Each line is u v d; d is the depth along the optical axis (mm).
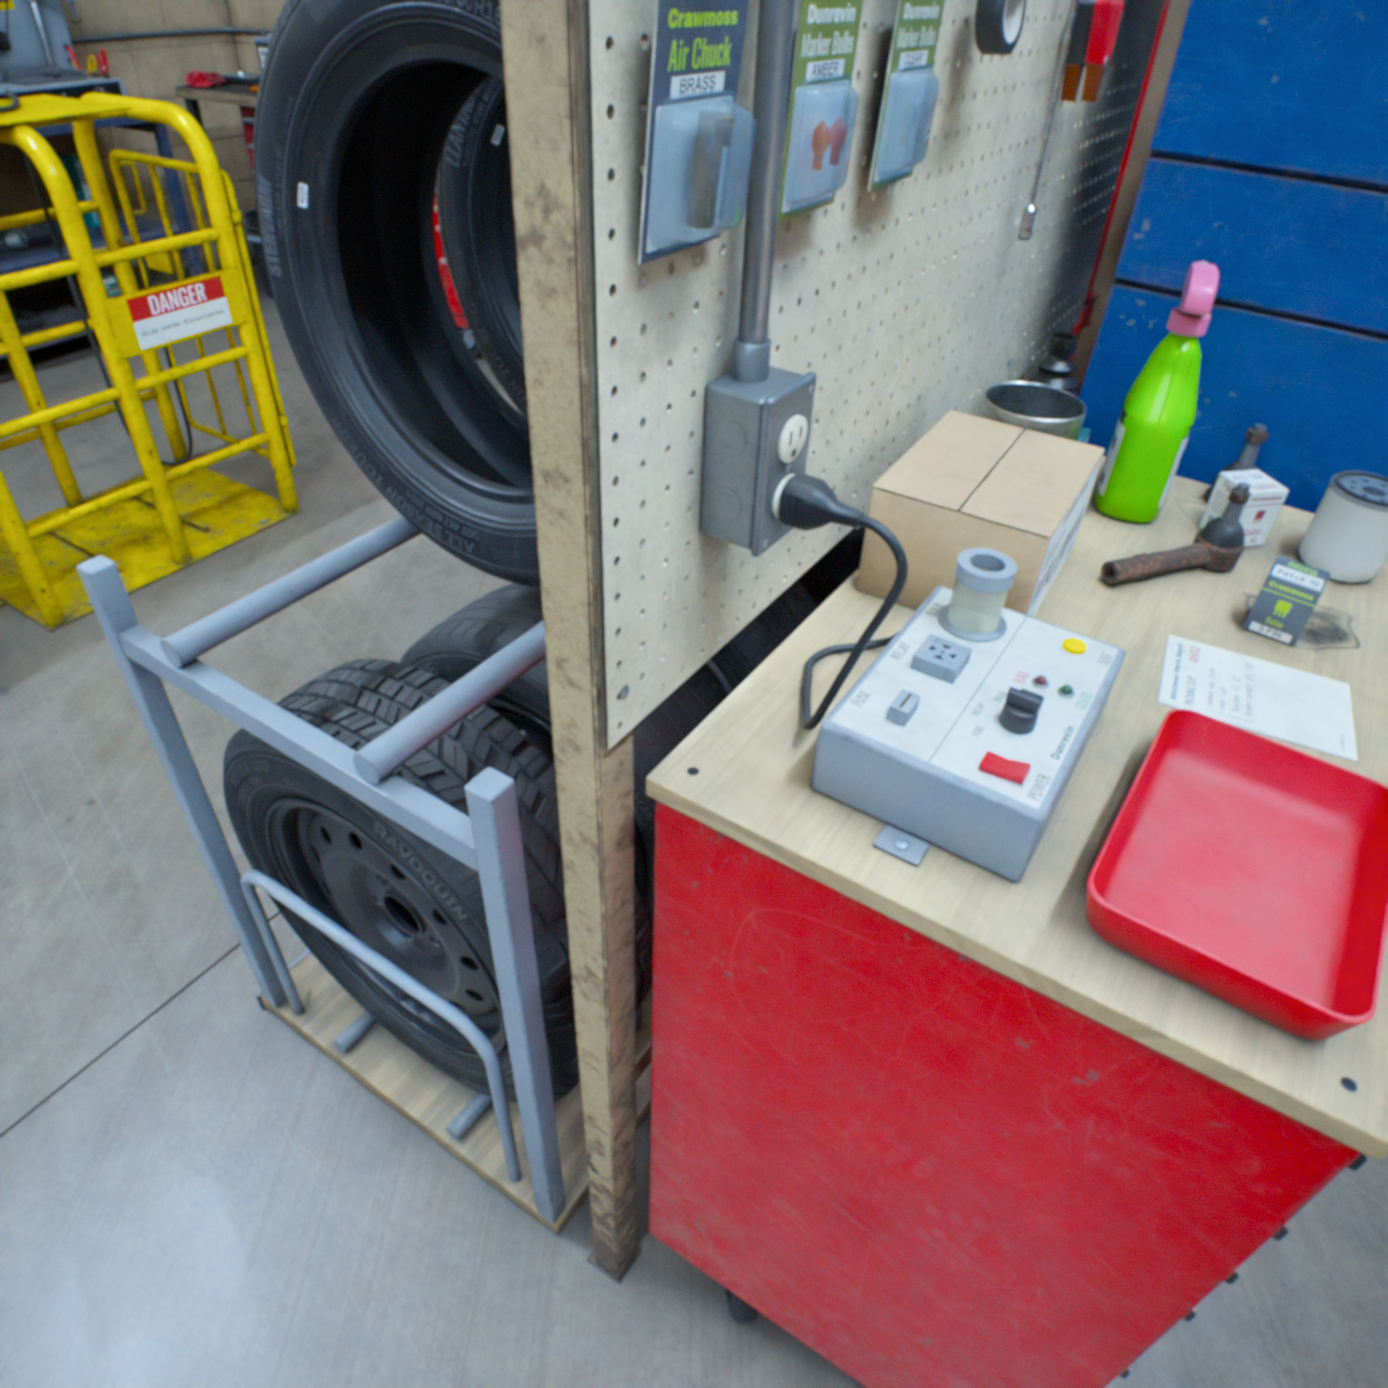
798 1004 701
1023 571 753
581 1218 1300
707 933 720
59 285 4182
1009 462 829
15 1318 1166
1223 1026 513
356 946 1160
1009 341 1101
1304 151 876
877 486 782
